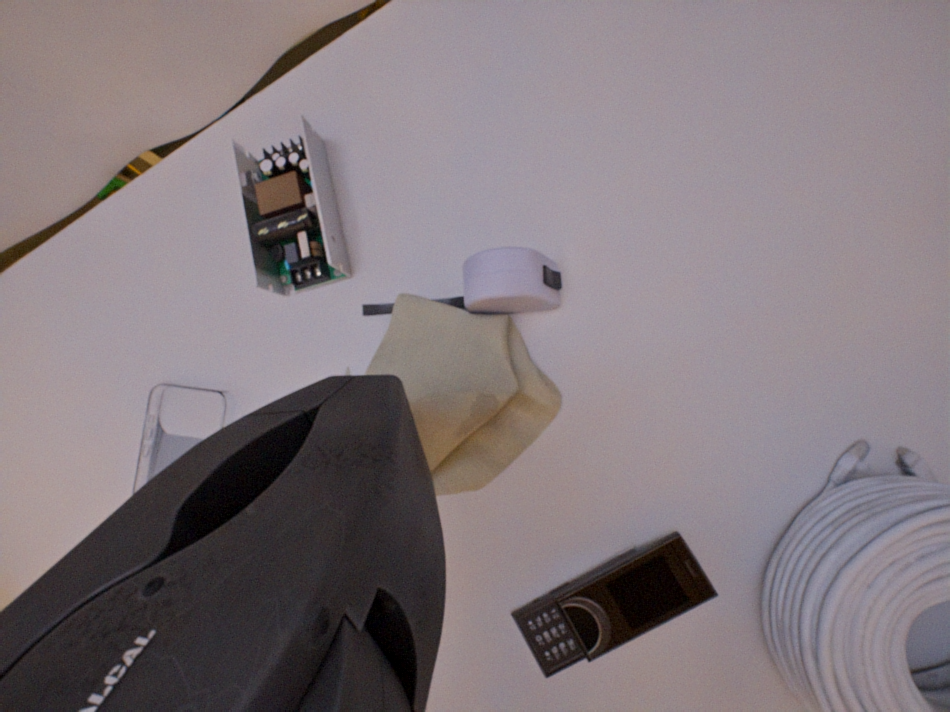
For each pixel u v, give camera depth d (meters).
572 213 0.293
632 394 0.275
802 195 0.272
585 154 0.295
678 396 0.271
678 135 0.287
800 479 0.256
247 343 0.320
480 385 0.282
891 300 0.258
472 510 0.283
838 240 0.266
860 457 0.241
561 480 0.276
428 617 0.114
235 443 0.103
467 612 0.277
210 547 0.075
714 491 0.262
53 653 0.061
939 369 0.250
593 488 0.273
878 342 0.257
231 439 0.106
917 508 0.201
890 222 0.262
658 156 0.288
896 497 0.213
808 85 0.278
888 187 0.264
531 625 0.261
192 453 0.102
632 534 0.267
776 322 0.266
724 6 0.291
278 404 0.124
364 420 0.107
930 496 0.206
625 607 0.248
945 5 0.270
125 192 0.350
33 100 0.279
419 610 0.107
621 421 0.274
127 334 0.336
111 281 0.343
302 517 0.078
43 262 0.356
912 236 0.260
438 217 0.307
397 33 0.327
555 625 0.259
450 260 0.302
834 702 0.196
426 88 0.319
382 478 0.089
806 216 0.270
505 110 0.307
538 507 0.277
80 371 0.339
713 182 0.281
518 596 0.273
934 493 0.210
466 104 0.312
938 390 0.249
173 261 0.337
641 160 0.289
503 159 0.304
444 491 0.276
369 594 0.081
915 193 0.262
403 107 0.320
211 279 0.330
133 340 0.335
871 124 0.270
